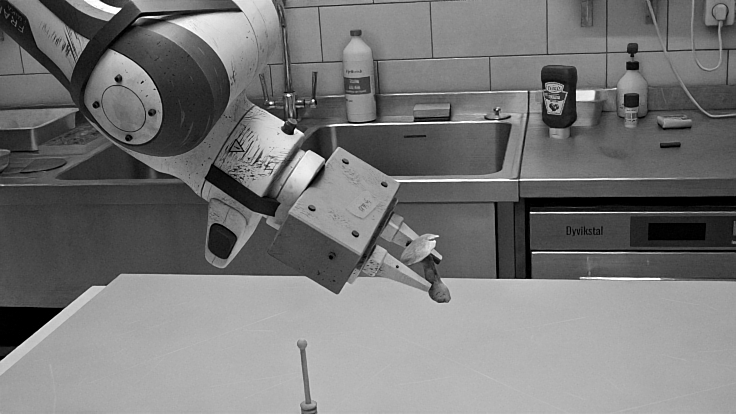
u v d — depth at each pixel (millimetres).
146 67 619
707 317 1360
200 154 749
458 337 1353
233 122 751
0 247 2216
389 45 2551
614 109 2475
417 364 1281
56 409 1222
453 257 2011
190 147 667
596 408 1139
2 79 2798
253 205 752
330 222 733
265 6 724
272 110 2654
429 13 2506
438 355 1303
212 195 764
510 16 2468
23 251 2208
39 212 2168
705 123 2286
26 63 2767
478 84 2538
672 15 2392
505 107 2528
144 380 1286
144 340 1411
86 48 628
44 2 634
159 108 627
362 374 1263
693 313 1376
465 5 2482
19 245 2205
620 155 2053
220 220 777
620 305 1421
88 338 1431
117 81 622
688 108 2438
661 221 1896
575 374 1224
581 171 1952
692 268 1915
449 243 2003
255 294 1557
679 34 2402
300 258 732
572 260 1957
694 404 1131
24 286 2236
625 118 2297
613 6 2412
